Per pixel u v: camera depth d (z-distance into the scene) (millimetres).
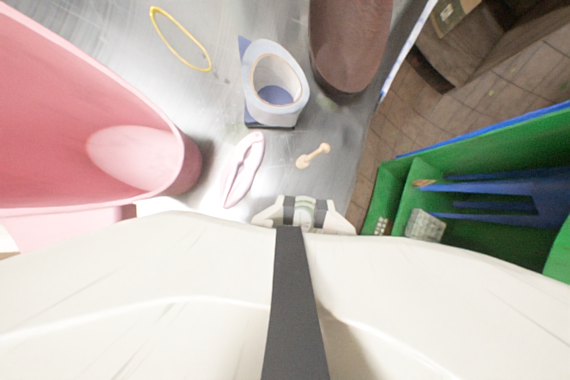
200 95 204
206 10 210
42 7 180
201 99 204
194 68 203
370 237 63
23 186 143
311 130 262
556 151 767
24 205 125
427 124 1527
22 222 120
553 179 694
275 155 244
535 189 701
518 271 57
